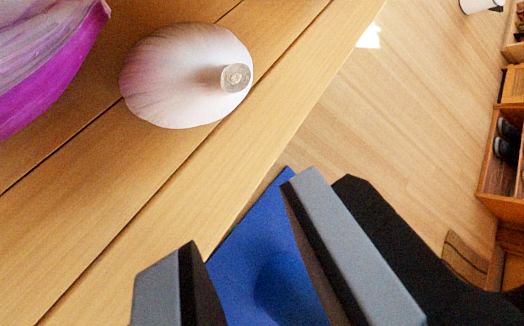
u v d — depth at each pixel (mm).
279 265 853
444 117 1666
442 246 1413
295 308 715
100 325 121
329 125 1151
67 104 130
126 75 124
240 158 171
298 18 220
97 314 122
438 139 1584
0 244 110
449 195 1536
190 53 130
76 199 125
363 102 1294
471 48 2068
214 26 151
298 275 792
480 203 1704
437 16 1867
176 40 132
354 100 1263
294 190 54
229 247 829
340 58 238
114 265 128
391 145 1345
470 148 1768
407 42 1601
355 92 1277
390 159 1321
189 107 125
